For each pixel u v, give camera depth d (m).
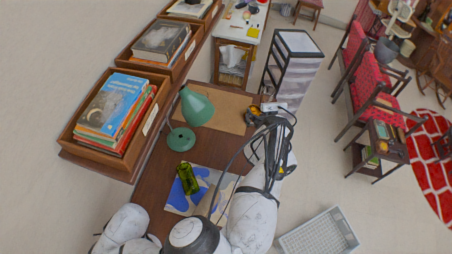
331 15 3.374
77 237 0.611
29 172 0.392
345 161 2.005
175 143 1.117
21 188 0.371
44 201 0.450
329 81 2.631
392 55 1.882
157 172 1.055
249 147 0.679
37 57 0.349
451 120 2.520
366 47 1.719
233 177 1.064
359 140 2.155
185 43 0.705
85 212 0.645
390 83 2.110
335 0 3.121
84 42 0.475
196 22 0.752
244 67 2.081
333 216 1.692
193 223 0.373
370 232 1.621
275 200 0.470
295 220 1.682
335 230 1.631
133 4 0.622
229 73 2.203
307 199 1.784
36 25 0.319
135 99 0.499
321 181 1.880
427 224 1.634
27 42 0.312
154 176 1.042
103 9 0.498
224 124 1.227
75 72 0.478
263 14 1.976
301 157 2.004
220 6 0.906
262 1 2.024
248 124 0.853
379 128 1.560
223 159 1.115
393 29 2.468
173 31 0.657
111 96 0.496
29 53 0.326
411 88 2.797
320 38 3.213
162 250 0.390
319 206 1.752
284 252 1.428
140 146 0.493
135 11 0.648
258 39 1.710
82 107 0.509
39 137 0.409
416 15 2.682
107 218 0.805
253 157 0.671
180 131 1.154
